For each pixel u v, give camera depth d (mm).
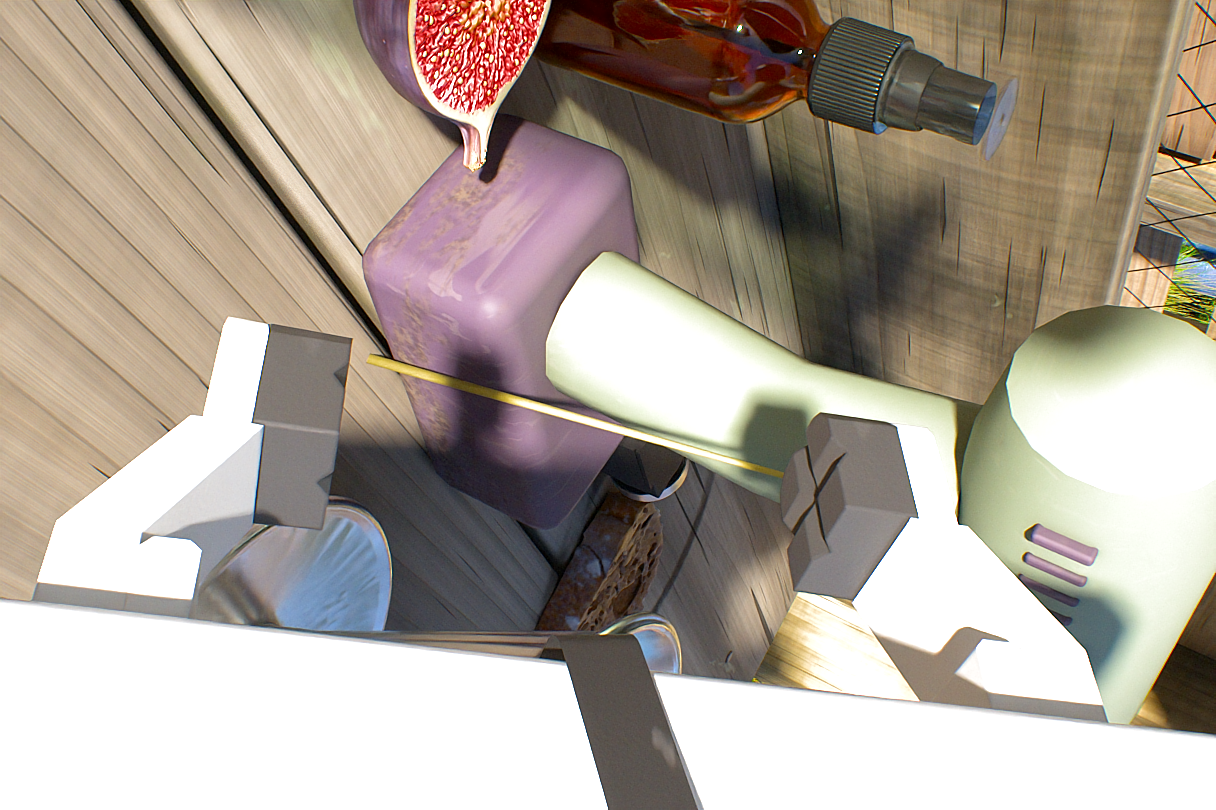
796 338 657
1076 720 135
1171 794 129
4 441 247
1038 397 246
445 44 272
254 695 112
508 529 452
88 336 255
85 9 227
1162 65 374
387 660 118
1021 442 247
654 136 434
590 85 385
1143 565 247
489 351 310
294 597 342
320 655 117
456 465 370
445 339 316
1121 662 279
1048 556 254
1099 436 238
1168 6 354
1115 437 237
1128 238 455
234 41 259
